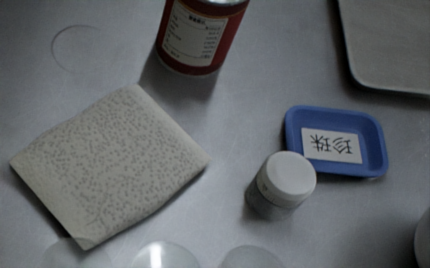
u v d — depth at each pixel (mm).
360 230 625
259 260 597
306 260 603
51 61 682
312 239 614
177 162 605
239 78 701
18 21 703
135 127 613
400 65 737
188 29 627
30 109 649
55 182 579
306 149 658
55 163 585
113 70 686
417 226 590
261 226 615
